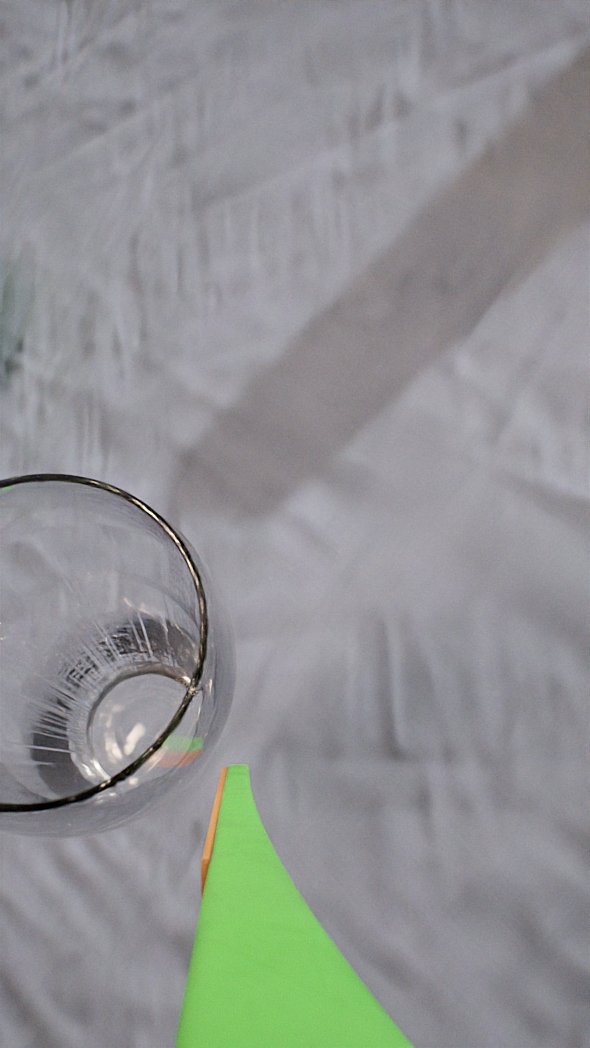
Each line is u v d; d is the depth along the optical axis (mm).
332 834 352
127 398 455
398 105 395
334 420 385
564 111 352
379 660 354
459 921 320
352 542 370
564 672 315
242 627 392
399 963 329
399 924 331
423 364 366
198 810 388
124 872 404
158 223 465
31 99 544
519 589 329
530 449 336
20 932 432
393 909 334
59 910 421
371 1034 75
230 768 145
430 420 360
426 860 330
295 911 97
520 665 324
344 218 401
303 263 409
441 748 334
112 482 450
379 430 372
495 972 310
